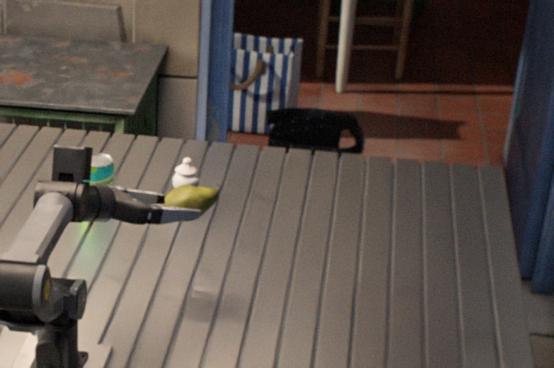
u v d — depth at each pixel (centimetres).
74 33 328.7
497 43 554.0
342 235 221.3
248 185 241.3
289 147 402.6
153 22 320.1
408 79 514.7
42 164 255.2
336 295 202.2
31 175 247.6
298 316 196.5
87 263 213.8
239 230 226.4
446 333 191.0
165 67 325.2
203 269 211.0
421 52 545.1
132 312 198.7
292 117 431.8
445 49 548.1
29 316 154.9
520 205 374.9
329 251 218.4
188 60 322.6
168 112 331.1
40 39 328.5
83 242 223.4
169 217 186.8
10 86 296.6
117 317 197.4
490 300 202.0
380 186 239.5
